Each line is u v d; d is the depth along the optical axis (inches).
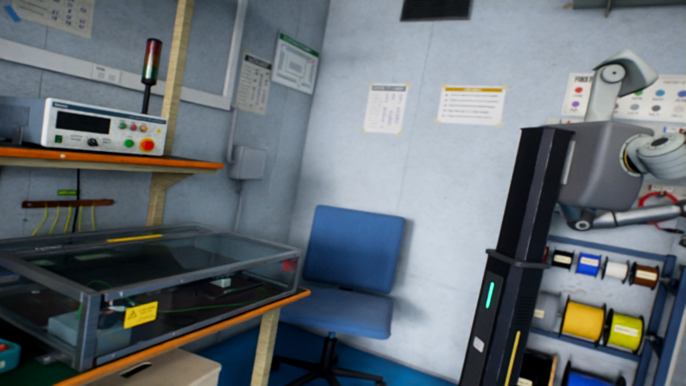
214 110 71.77
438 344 82.84
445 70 82.15
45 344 28.87
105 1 52.67
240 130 78.17
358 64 90.83
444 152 82.30
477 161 79.41
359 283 78.80
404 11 85.62
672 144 38.29
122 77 55.88
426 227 83.99
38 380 25.70
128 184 60.72
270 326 50.51
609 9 69.26
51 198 52.03
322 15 92.49
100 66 52.95
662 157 38.49
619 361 68.94
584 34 71.13
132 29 56.40
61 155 38.21
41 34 47.50
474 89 79.57
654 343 60.72
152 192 60.12
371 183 89.47
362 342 90.46
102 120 42.54
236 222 80.90
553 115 73.39
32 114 39.64
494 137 77.98
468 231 80.20
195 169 53.39
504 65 77.10
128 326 29.36
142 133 46.74
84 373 27.03
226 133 75.29
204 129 70.76
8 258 31.53
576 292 71.79
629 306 68.28
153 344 31.46
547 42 73.77
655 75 43.83
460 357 80.86
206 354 79.69
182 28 57.59
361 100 90.52
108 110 42.87
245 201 83.46
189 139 68.50
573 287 72.00
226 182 77.84
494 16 77.86
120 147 44.84
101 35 53.11
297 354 84.65
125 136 45.07
